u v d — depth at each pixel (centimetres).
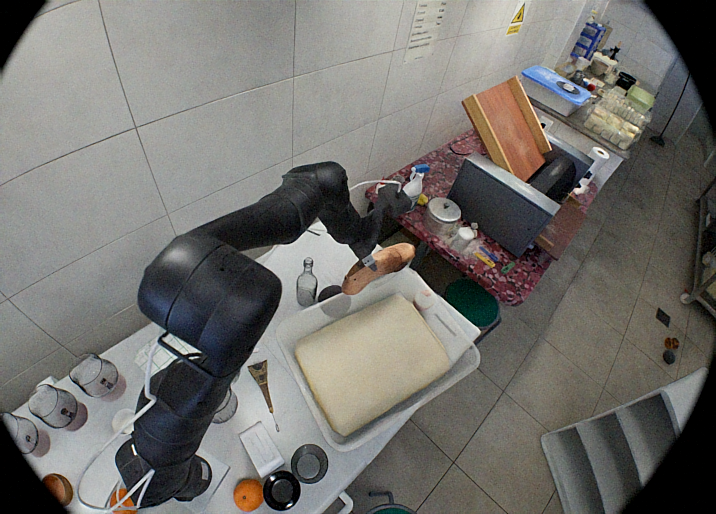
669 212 328.8
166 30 62.1
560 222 162.0
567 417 178.9
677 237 302.4
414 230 157.8
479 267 145.6
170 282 25.0
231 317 25.3
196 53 69.8
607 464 134.5
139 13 56.4
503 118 157.3
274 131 101.8
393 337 96.6
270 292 27.2
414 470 155.4
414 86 141.6
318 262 116.3
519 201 136.0
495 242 156.6
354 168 149.5
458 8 126.6
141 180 79.8
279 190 43.5
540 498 150.4
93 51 54.8
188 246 26.6
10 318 72.5
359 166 151.5
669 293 251.0
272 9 75.4
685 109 423.1
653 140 441.0
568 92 200.6
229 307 25.4
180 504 68.3
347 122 124.8
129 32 57.3
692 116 418.6
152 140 75.4
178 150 82.3
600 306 233.4
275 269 112.3
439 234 153.6
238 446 78.2
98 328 98.3
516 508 147.1
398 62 123.1
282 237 41.0
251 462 76.4
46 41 47.4
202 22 66.2
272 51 83.2
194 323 25.3
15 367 81.0
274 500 71.2
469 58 160.2
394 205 68.0
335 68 102.8
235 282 26.3
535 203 131.4
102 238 81.2
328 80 104.0
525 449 166.0
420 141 181.0
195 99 76.8
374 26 102.3
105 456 71.5
